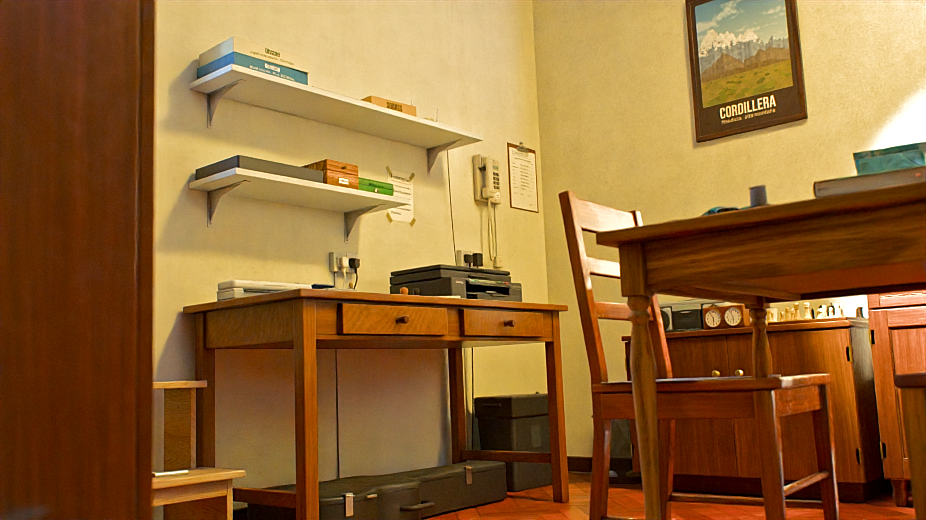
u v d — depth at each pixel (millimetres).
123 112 943
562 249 4230
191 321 2759
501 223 4052
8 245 836
